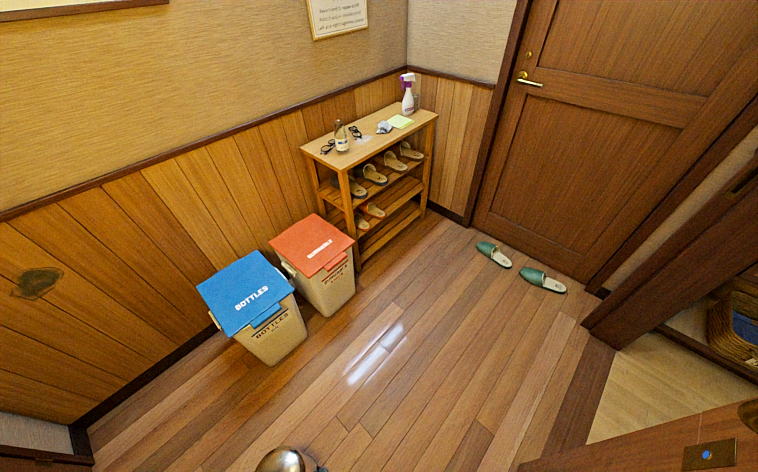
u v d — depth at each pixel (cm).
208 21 85.9
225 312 106.5
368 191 145.0
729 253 87.3
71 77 71.2
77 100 73.8
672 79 96.1
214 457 110.8
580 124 121.5
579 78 112.2
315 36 111.8
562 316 149.1
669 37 91.6
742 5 79.4
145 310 113.3
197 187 105.8
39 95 68.8
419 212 199.7
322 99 127.1
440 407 120.9
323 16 110.4
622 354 134.6
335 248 128.2
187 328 132.5
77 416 113.2
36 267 82.8
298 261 123.3
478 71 134.4
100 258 93.6
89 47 71.1
